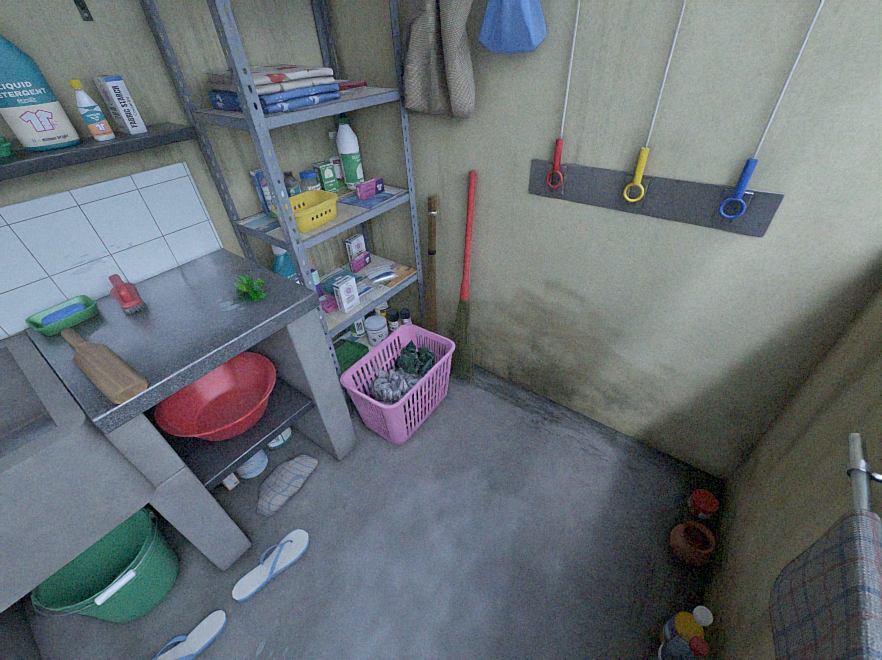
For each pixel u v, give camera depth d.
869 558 0.451
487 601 1.176
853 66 0.753
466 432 1.664
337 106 1.174
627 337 1.370
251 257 1.512
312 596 1.207
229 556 1.266
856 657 0.395
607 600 1.163
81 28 0.957
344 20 1.389
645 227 1.140
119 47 1.022
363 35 1.374
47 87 0.886
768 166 0.905
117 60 1.028
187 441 1.239
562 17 0.994
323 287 1.703
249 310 1.074
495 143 1.286
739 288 1.075
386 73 1.399
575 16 0.976
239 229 1.401
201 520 1.125
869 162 0.806
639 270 1.218
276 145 1.446
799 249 0.951
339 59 1.493
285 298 1.114
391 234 1.852
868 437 0.688
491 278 1.613
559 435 1.630
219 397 1.380
